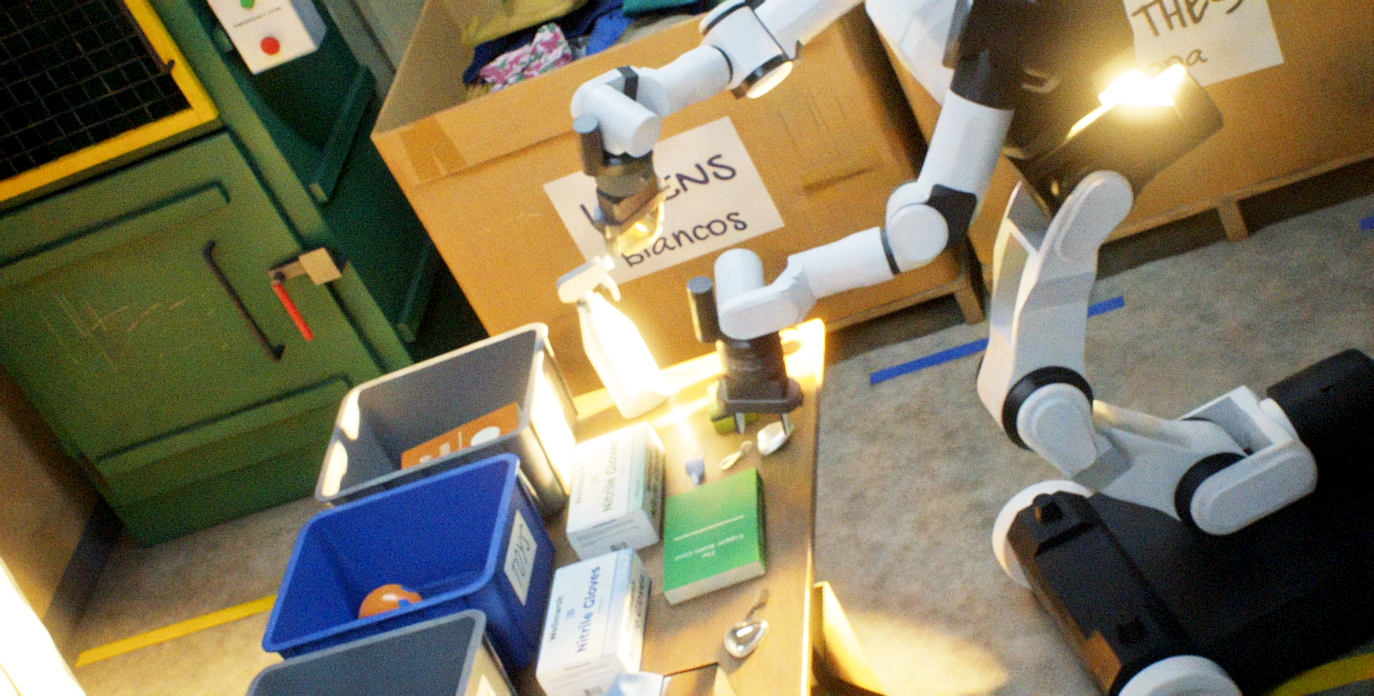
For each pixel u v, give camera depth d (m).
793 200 4.419
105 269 4.815
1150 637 3.285
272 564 4.998
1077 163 3.072
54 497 5.239
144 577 5.206
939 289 4.506
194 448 5.064
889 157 4.342
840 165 4.360
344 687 2.904
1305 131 4.232
